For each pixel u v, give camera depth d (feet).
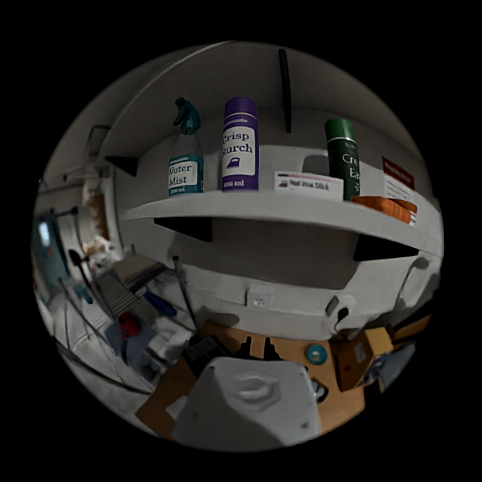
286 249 1.046
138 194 1.517
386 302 0.687
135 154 1.106
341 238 0.820
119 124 0.368
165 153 1.096
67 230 2.872
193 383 0.767
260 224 1.053
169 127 0.787
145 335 1.140
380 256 0.440
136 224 1.792
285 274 1.131
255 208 0.288
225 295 1.489
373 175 0.481
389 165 0.321
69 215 2.875
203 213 0.342
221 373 0.211
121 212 1.965
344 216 0.212
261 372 0.214
